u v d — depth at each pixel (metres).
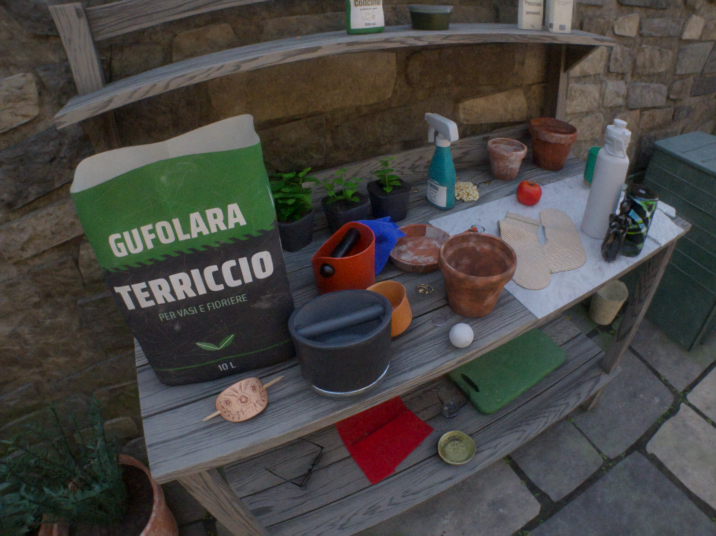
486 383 1.262
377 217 0.948
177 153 0.509
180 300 0.511
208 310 0.534
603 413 1.385
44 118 0.640
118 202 0.413
